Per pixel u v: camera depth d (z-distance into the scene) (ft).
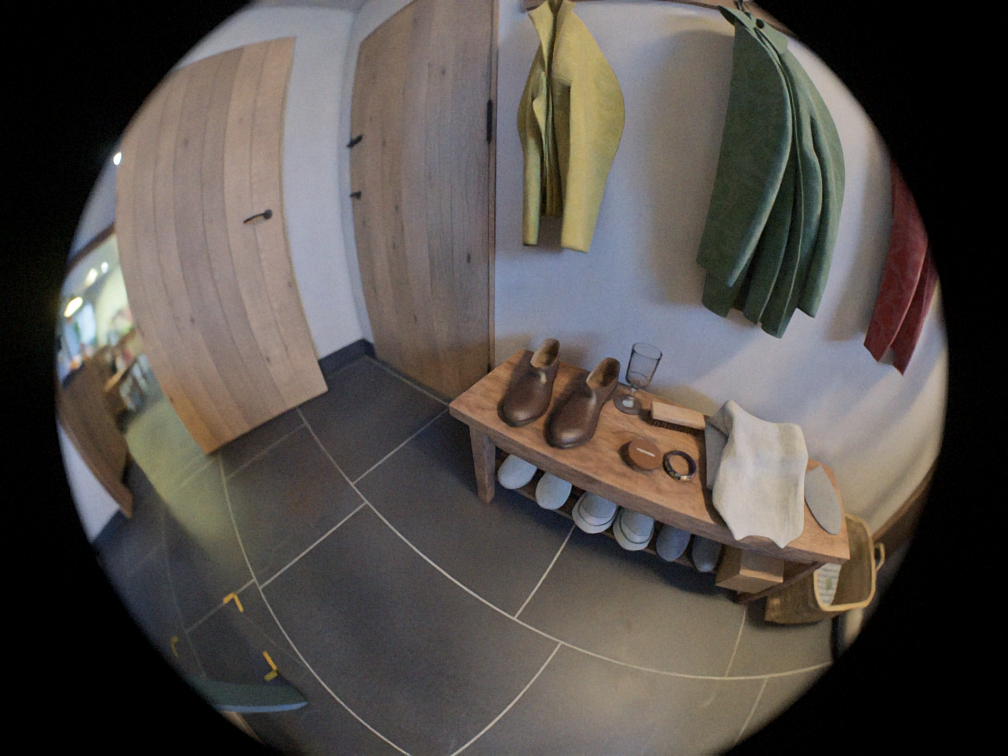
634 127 1.173
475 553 2.191
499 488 2.886
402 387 4.487
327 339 4.599
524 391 1.887
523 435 1.717
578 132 1.130
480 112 1.688
